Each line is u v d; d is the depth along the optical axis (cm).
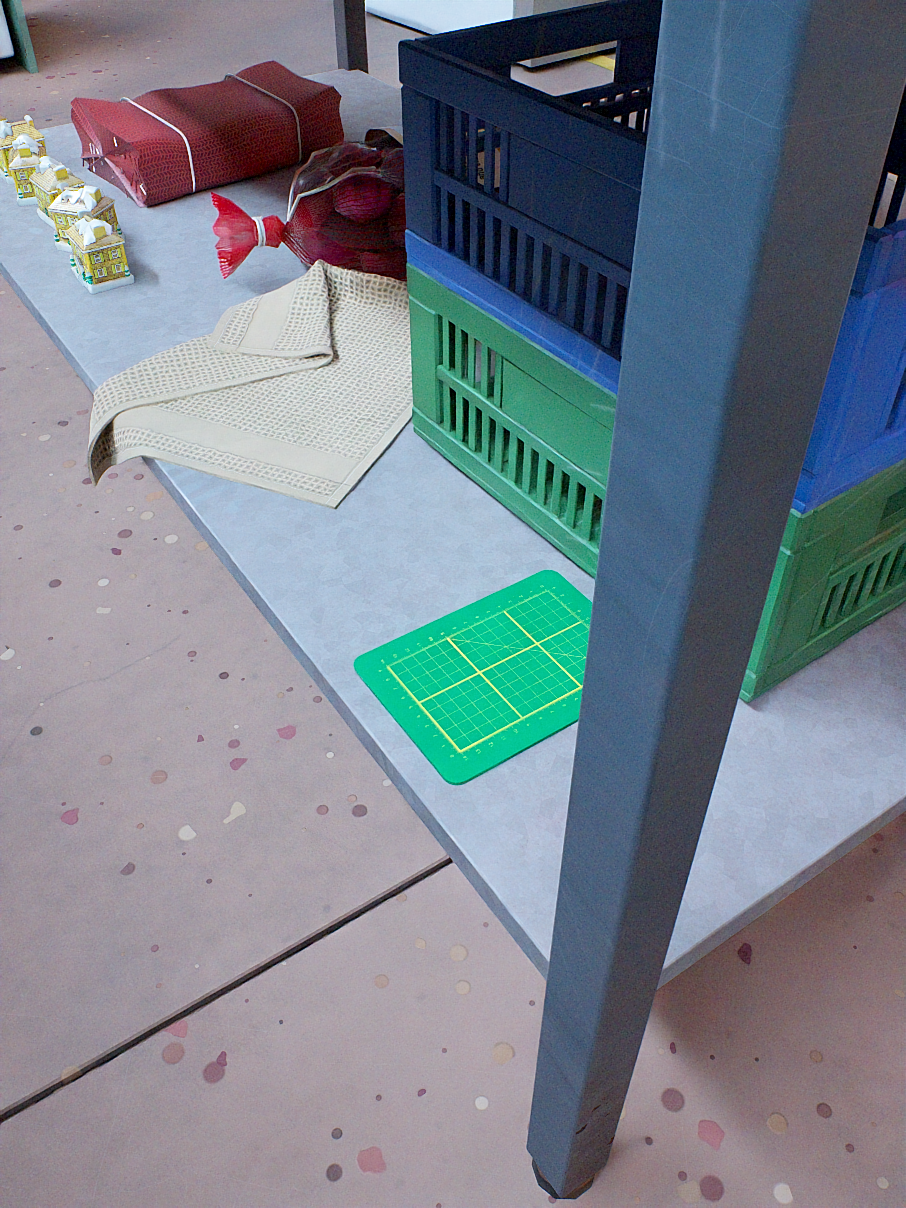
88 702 99.8
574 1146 59.5
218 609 109.3
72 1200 67.7
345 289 110.2
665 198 24.1
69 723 97.9
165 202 132.4
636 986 48.1
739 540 29.3
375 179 104.8
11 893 84.5
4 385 142.3
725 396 25.1
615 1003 47.8
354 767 94.1
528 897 59.2
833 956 80.4
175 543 117.3
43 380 143.2
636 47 81.5
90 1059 74.6
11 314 157.4
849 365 51.1
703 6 21.0
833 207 23.0
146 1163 69.4
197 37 269.2
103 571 113.8
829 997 78.0
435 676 71.3
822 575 64.0
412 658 72.6
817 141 21.4
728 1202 67.6
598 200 60.7
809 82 20.3
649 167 24.1
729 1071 73.9
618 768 36.9
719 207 22.8
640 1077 73.7
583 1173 64.9
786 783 65.0
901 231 47.4
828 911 83.3
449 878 85.6
